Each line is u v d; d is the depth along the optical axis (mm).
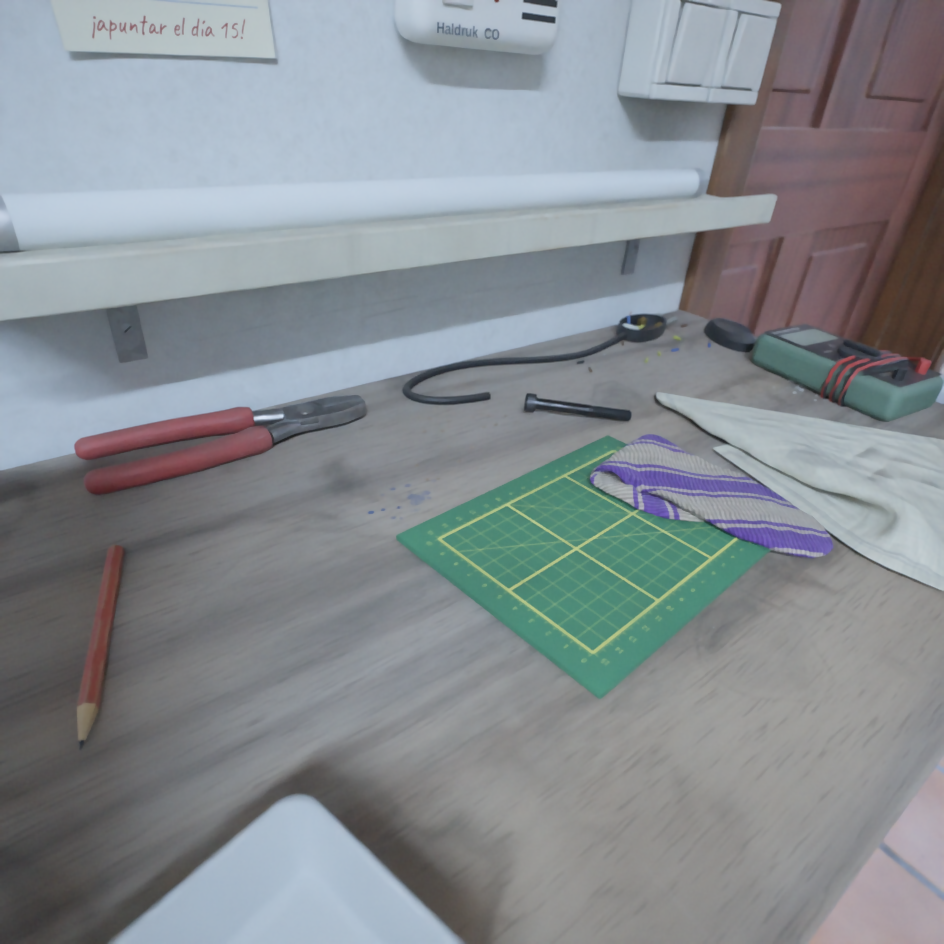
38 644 262
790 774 236
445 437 430
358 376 501
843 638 297
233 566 310
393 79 409
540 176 495
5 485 351
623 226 482
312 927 182
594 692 257
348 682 257
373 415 449
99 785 215
